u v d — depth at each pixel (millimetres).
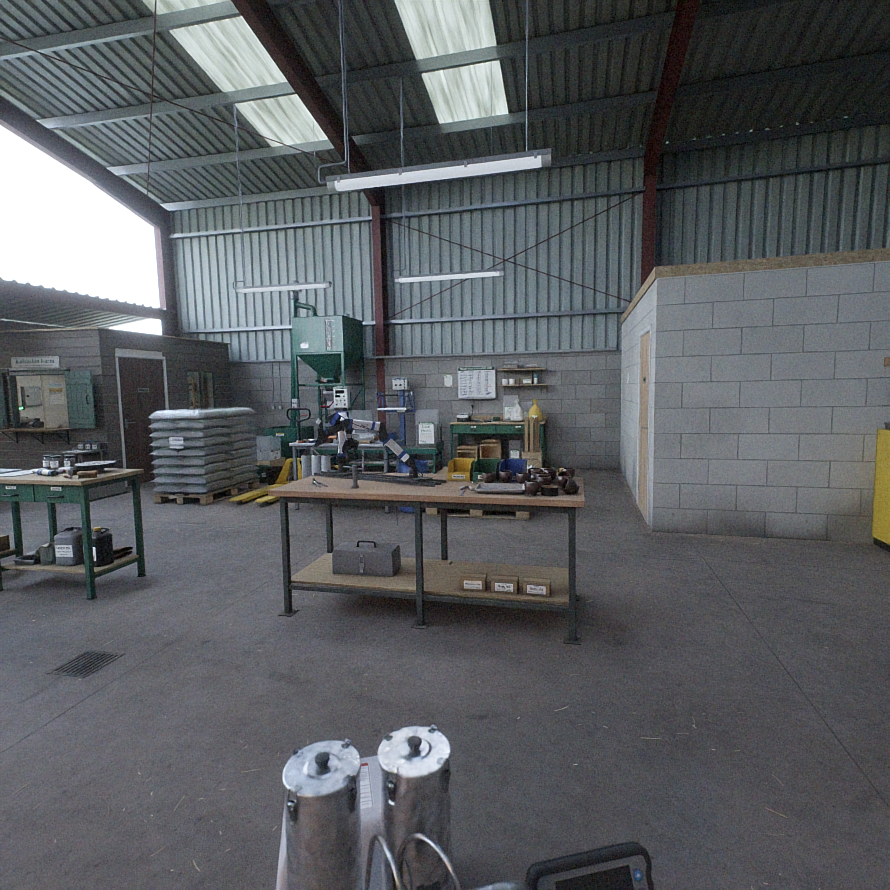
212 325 11262
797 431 4962
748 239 8700
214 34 6983
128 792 2029
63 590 4094
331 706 2515
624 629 3242
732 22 6623
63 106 8463
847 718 2396
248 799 1971
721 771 2073
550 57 7171
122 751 2255
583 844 1756
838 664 2840
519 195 9499
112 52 7361
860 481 4880
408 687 2657
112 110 8445
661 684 2655
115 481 4082
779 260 4874
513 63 7316
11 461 8596
